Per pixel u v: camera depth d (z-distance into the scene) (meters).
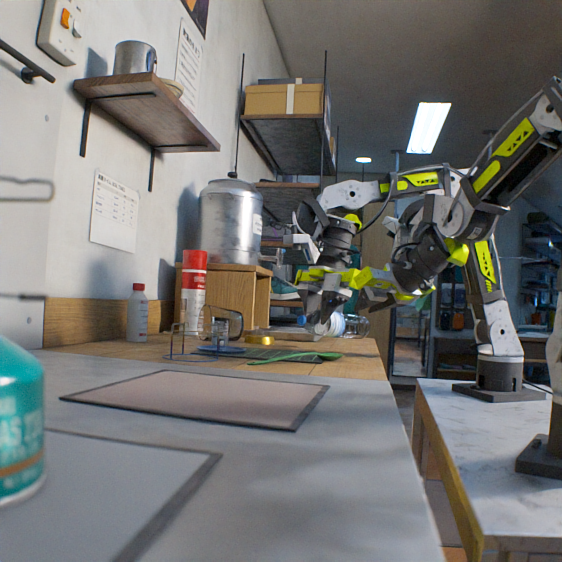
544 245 5.905
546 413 0.788
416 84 3.224
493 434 0.652
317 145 2.292
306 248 0.904
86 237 0.968
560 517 0.368
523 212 6.192
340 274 0.868
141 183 1.200
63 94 0.829
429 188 0.924
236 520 0.224
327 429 0.407
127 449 0.312
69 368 0.631
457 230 0.677
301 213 0.903
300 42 2.777
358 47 2.788
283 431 0.394
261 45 2.389
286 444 0.358
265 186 1.963
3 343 0.231
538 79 2.917
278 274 3.194
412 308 5.464
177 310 1.379
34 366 0.234
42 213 0.802
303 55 2.939
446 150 4.592
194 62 1.488
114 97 0.909
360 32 2.614
